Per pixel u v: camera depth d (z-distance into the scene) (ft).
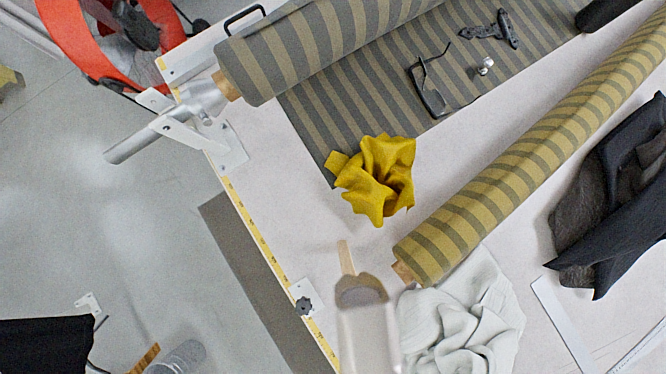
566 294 1.295
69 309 4.047
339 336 0.260
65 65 4.595
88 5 2.500
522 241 1.329
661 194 1.052
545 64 1.455
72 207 4.262
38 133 4.426
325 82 1.416
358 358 0.249
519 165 1.067
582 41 1.478
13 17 3.116
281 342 4.007
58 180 4.319
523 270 1.311
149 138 0.884
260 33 0.782
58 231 4.208
